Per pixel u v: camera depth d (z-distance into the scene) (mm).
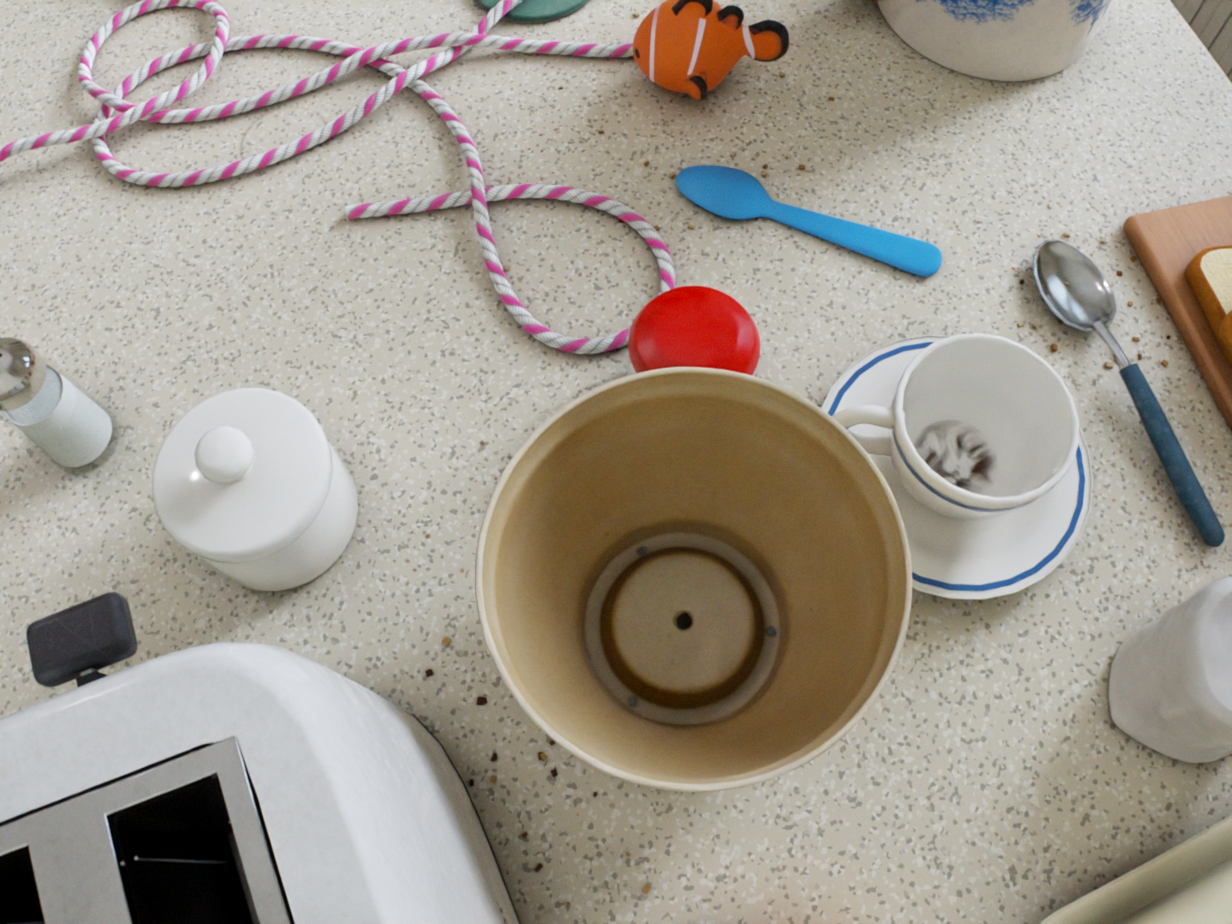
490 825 420
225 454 399
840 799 424
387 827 257
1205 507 463
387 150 566
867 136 569
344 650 451
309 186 557
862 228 536
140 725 251
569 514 429
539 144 567
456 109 578
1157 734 419
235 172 555
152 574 465
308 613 458
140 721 252
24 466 488
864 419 426
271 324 520
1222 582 385
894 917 404
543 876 412
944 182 556
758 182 547
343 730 266
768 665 444
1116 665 439
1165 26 610
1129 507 477
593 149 565
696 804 424
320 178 559
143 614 457
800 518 429
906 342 494
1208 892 374
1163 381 505
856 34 602
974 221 545
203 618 457
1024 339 514
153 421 498
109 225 548
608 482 435
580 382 505
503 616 378
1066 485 463
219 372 509
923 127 572
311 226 545
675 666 432
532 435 375
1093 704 439
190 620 456
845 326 518
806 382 505
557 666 414
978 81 587
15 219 552
